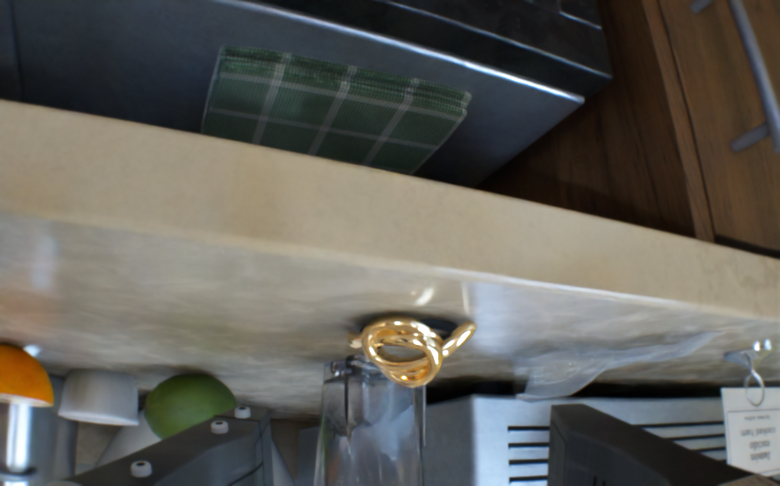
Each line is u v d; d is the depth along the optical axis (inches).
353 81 15.12
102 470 4.47
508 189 21.70
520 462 17.19
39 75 14.95
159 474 4.49
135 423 18.96
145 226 7.55
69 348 15.30
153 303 10.72
